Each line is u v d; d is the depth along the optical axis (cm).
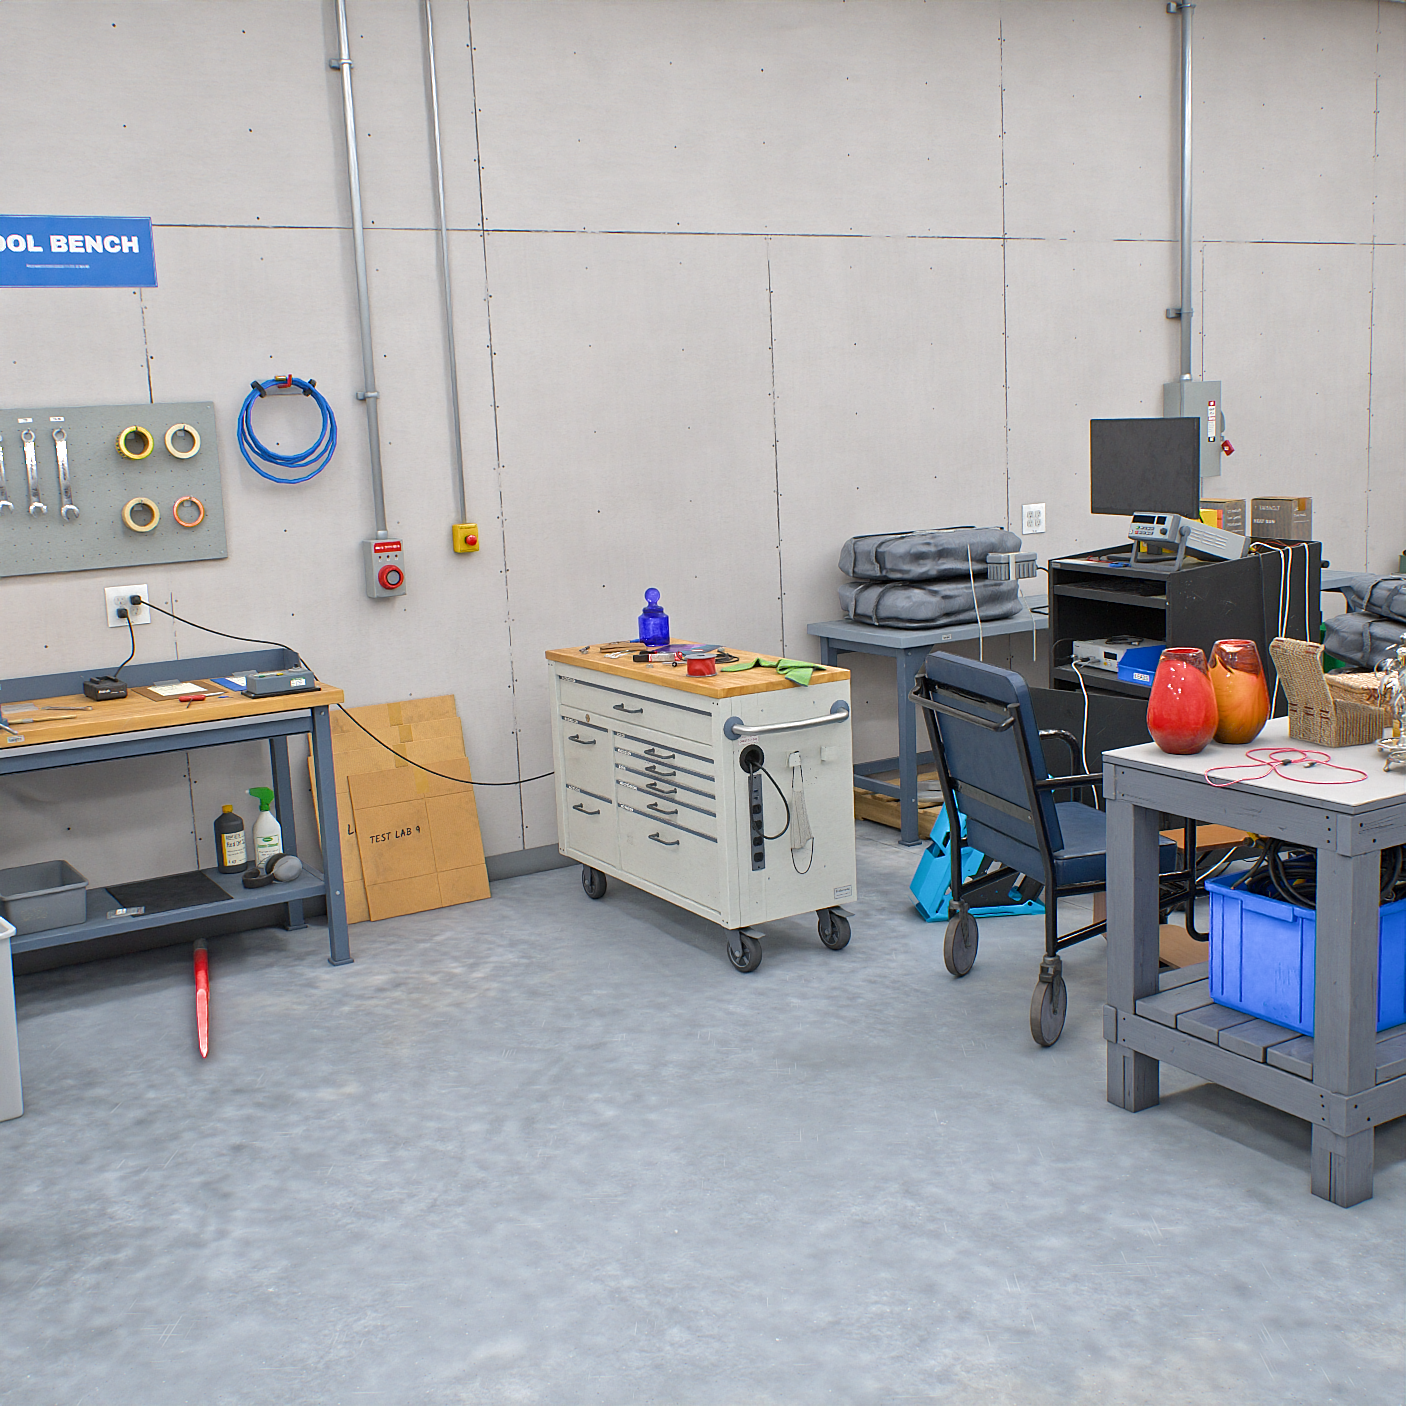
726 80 643.4
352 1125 418.4
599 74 615.8
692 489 658.0
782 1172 381.8
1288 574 548.5
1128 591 564.3
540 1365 308.6
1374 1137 385.6
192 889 543.4
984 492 734.6
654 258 636.8
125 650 553.6
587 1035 471.8
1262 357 814.4
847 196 678.5
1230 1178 368.9
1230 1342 305.7
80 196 529.2
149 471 548.4
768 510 677.6
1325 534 854.0
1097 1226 350.4
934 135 697.1
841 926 530.0
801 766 516.9
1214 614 541.0
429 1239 358.2
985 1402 290.9
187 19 539.3
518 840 637.4
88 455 538.0
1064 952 523.0
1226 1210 354.7
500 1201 374.1
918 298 703.2
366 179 575.8
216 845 561.3
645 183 630.9
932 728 489.2
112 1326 329.1
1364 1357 299.0
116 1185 391.0
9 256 520.6
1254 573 545.1
